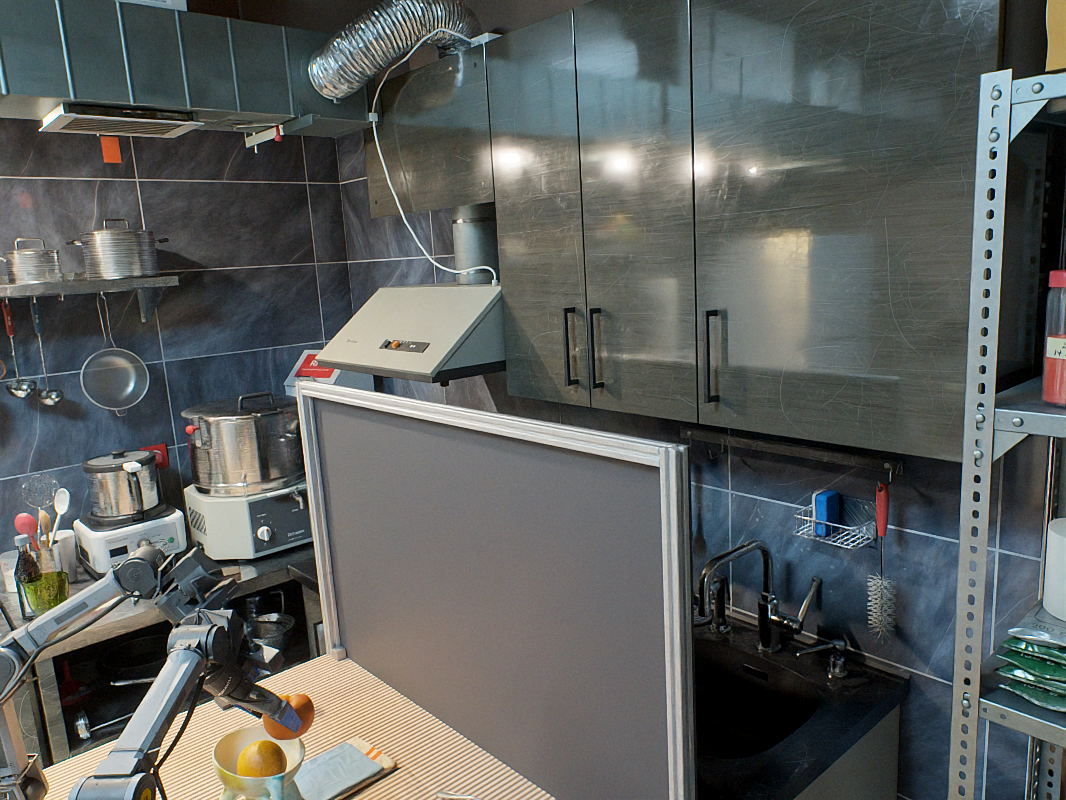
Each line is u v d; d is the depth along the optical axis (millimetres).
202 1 2210
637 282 1621
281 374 3045
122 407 2578
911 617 1648
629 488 1256
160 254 2713
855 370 1301
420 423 1678
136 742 1041
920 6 1136
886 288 1240
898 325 1236
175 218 2733
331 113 2120
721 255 1458
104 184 2579
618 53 1559
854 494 1698
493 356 1968
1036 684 1090
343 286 3179
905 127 1179
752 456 1878
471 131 1939
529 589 1494
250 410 2541
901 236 1210
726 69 1386
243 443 2528
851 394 1313
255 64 1974
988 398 1043
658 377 1621
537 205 1807
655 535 1231
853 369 1303
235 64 1940
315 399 2027
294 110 2050
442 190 2068
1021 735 1521
